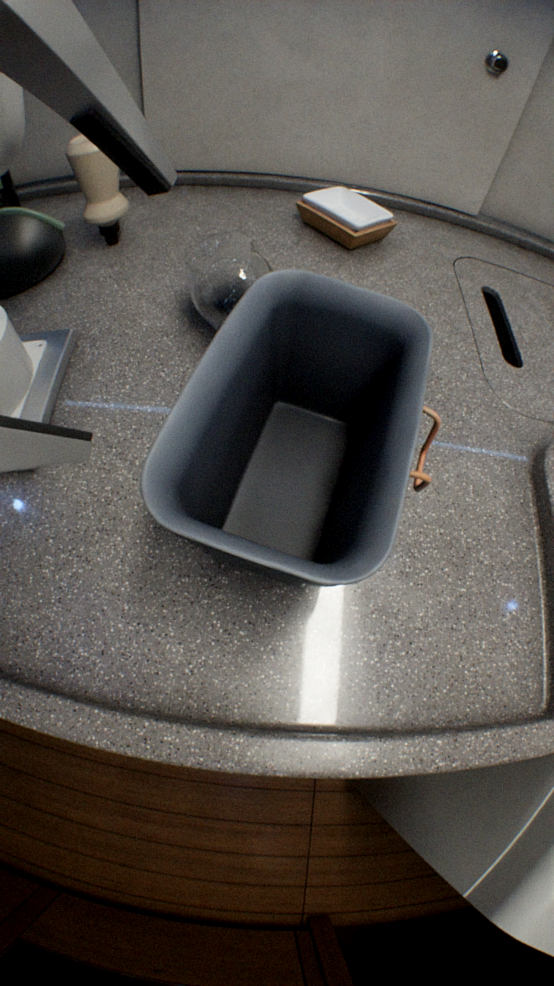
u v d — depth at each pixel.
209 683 0.281
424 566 0.338
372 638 0.309
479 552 0.349
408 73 0.368
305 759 0.240
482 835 0.404
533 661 0.311
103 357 0.391
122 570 0.307
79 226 0.498
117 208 0.415
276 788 0.976
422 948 0.584
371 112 0.442
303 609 0.313
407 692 0.293
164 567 0.313
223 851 0.870
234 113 0.454
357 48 0.340
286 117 0.461
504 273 0.556
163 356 0.398
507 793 0.448
